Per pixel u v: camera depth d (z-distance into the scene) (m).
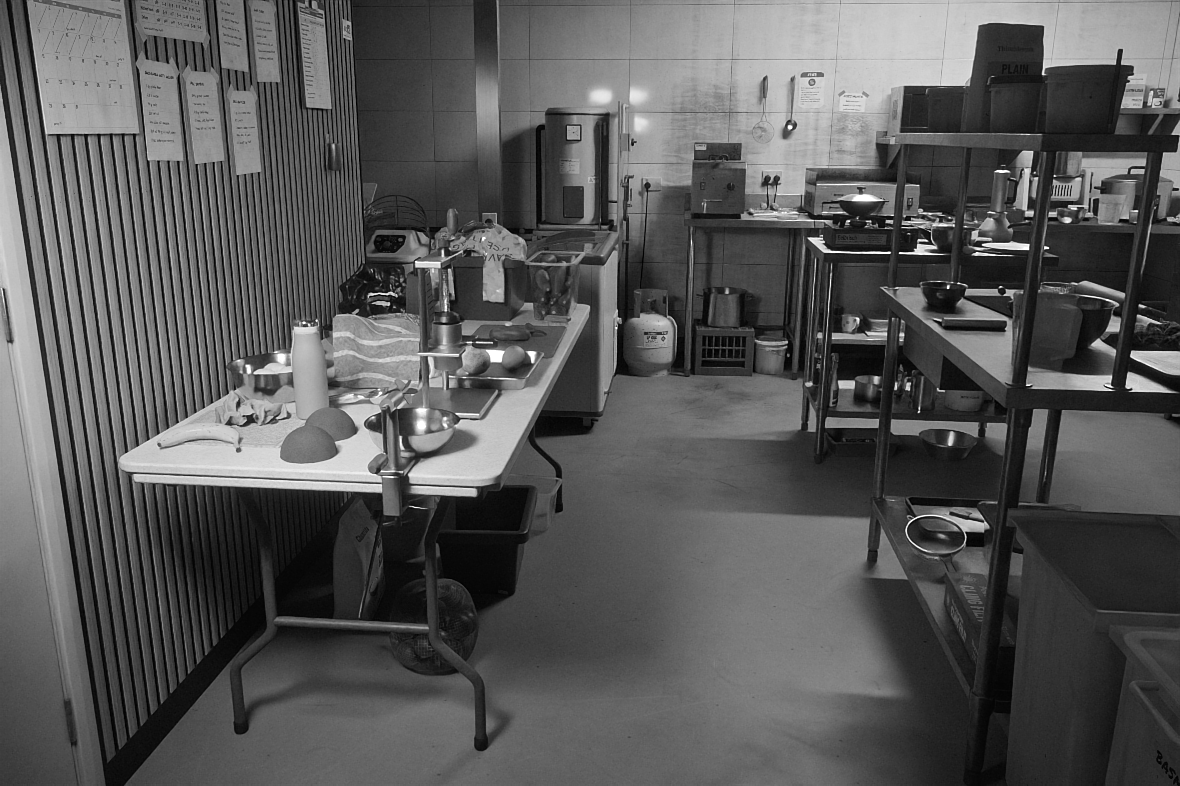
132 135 1.975
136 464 1.808
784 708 2.303
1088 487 3.756
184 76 2.169
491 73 4.782
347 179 3.253
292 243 2.808
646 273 5.894
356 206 3.352
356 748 2.143
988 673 1.949
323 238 3.051
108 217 1.913
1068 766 1.546
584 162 5.352
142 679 2.078
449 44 5.650
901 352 5.867
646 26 5.516
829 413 3.933
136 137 1.992
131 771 2.044
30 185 1.671
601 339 4.278
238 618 2.533
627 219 5.610
